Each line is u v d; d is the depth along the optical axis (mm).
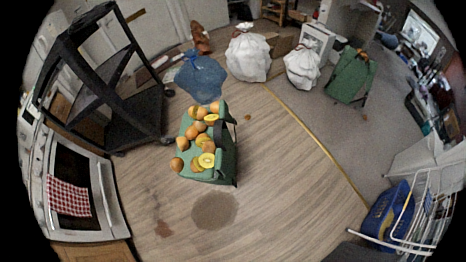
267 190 800
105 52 1008
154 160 929
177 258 570
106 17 674
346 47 724
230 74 1302
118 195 774
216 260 581
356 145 875
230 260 582
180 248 614
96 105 401
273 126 1007
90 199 470
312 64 896
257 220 713
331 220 650
